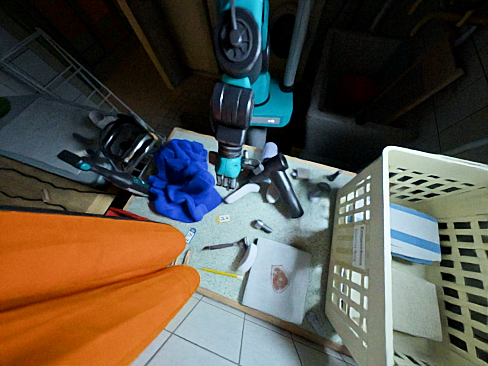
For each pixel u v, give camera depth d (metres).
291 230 0.496
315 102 0.761
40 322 0.107
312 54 1.892
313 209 0.519
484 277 0.330
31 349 0.091
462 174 0.327
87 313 0.124
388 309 0.222
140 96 2.025
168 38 1.763
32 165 0.623
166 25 1.694
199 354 0.251
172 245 0.327
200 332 0.300
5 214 0.145
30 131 0.688
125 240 0.232
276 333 0.383
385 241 0.257
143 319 0.146
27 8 1.476
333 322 0.355
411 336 0.387
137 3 1.371
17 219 0.149
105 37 2.091
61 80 1.068
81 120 0.704
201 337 0.288
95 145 0.647
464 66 0.576
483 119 0.473
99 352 0.101
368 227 0.316
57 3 1.589
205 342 0.280
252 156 0.605
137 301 0.160
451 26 0.646
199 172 0.522
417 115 0.723
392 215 0.428
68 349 0.092
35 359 0.084
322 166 0.582
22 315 0.108
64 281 0.162
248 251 0.448
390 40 0.953
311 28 1.349
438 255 0.387
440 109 0.619
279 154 0.424
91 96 1.247
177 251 0.347
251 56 0.197
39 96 0.775
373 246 0.288
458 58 0.608
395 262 0.450
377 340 0.230
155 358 0.221
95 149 0.639
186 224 0.512
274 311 0.399
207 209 0.524
